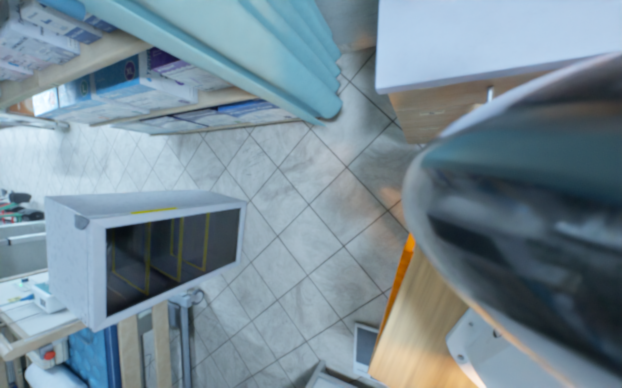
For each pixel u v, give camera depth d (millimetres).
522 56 276
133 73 838
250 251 1634
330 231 1339
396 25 334
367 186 1218
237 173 1622
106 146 2410
